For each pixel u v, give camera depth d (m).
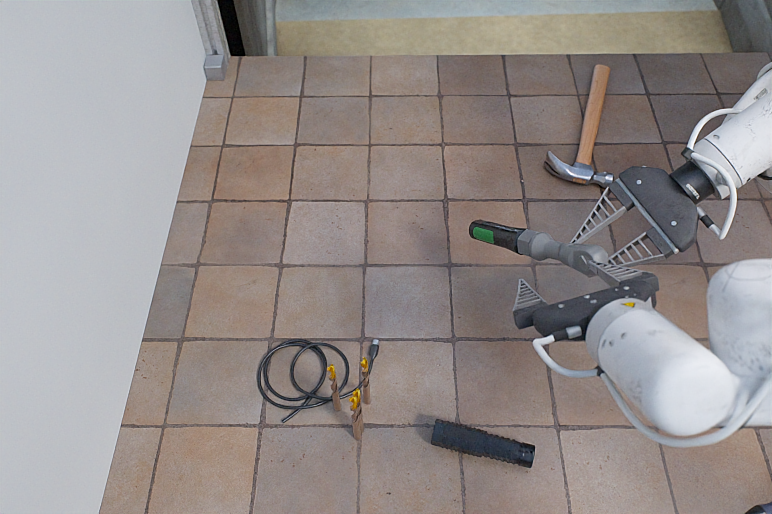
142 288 1.077
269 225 1.207
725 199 1.226
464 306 1.102
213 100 1.404
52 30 0.798
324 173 1.279
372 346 1.049
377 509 0.916
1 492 0.693
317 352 1.050
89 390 0.891
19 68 0.728
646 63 1.452
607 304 0.658
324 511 0.916
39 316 0.768
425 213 1.218
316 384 1.025
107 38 0.949
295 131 1.347
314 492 0.931
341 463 0.954
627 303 0.646
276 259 1.163
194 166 1.295
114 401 0.970
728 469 0.940
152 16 1.124
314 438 0.976
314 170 1.284
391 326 1.082
